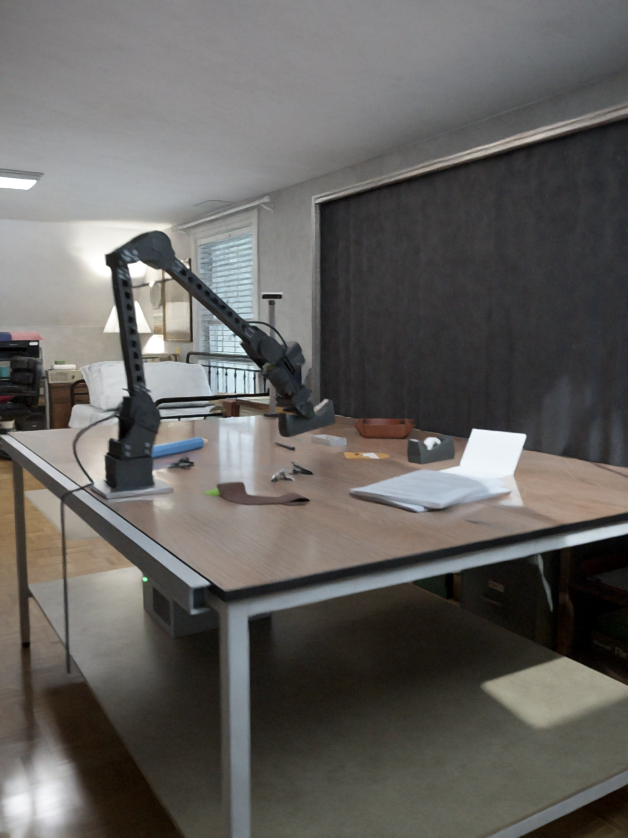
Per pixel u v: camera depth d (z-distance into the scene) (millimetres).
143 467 1673
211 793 1499
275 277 5216
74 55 2623
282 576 1099
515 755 1633
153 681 1978
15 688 2413
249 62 2692
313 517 1447
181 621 2264
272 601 1093
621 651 2382
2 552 3893
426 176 2604
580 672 2029
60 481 1808
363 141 3815
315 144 3877
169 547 1246
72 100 3135
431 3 2207
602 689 1933
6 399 6095
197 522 1409
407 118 3402
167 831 1723
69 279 7330
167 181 4836
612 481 1792
